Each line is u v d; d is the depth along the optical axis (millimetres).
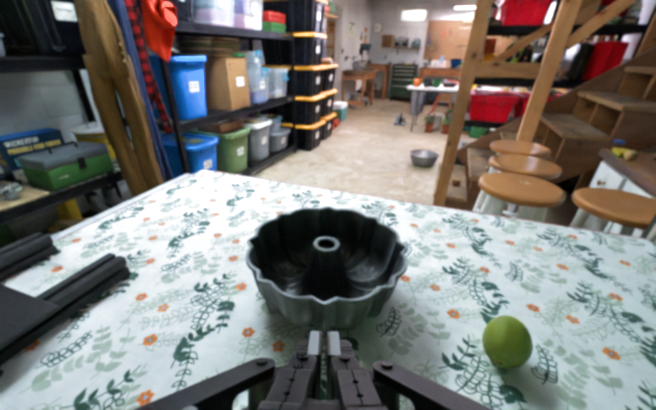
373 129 5478
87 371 396
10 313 421
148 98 1818
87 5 1407
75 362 407
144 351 423
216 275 568
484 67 1996
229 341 440
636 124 1873
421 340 446
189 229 712
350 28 7026
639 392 382
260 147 3381
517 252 648
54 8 1478
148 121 1734
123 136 1724
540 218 1264
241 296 521
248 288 538
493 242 681
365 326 467
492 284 557
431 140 4846
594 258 632
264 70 3106
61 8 1503
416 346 437
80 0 1426
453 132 2237
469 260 620
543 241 687
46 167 1551
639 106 1834
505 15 2636
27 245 576
